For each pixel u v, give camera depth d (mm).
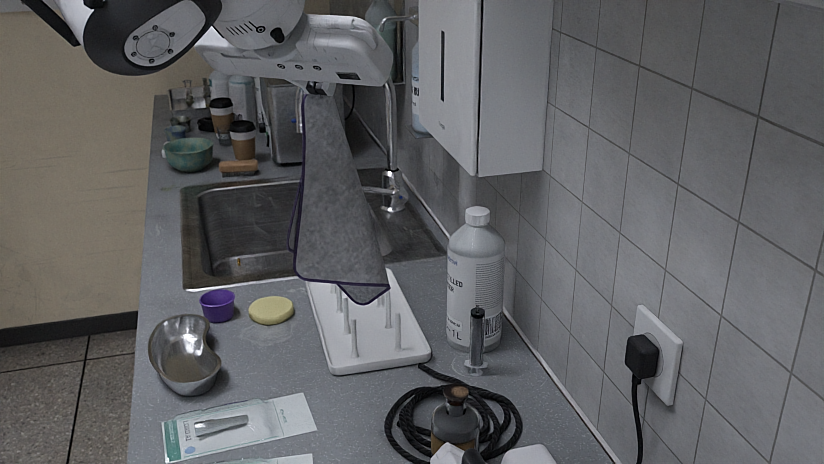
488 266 1187
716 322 781
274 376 1200
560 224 1107
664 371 869
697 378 825
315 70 795
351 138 2239
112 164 2757
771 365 709
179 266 1530
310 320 1347
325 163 896
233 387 1175
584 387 1095
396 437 1071
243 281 1466
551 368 1201
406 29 1775
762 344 718
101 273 2909
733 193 732
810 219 641
